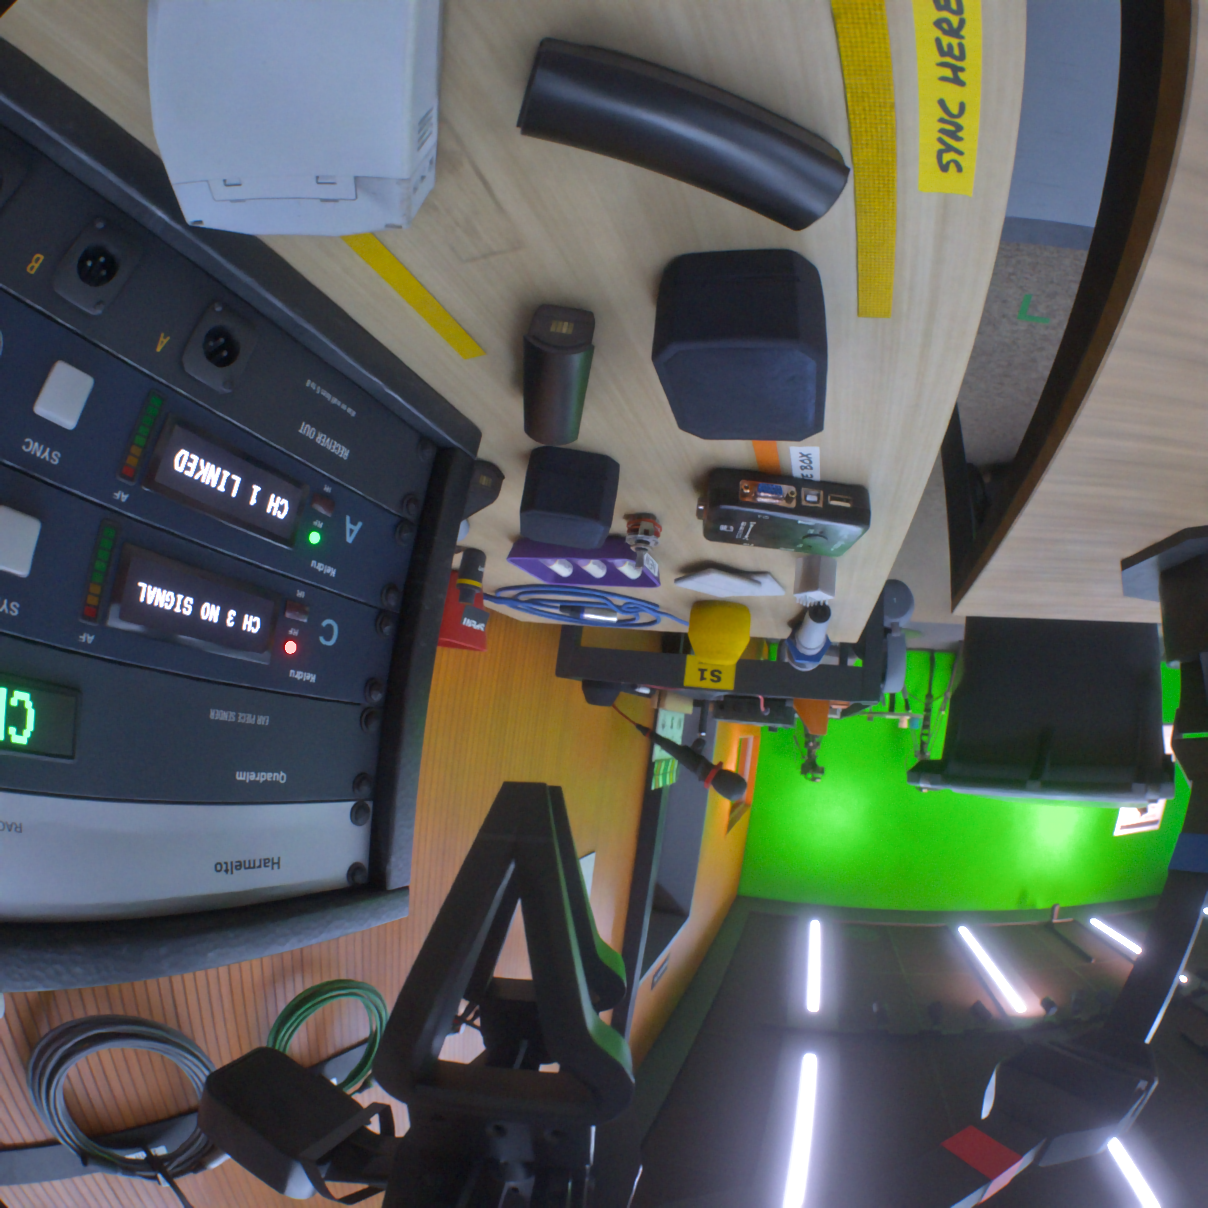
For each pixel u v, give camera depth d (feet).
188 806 0.437
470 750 2.729
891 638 2.671
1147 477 0.626
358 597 0.708
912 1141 3.954
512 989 0.462
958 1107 4.437
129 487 0.368
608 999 0.441
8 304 0.178
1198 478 0.552
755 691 2.647
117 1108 0.542
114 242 0.264
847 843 15.945
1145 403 0.470
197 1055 0.862
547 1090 0.258
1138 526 0.796
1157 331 0.347
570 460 0.937
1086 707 3.378
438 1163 0.202
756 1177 3.752
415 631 0.785
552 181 0.384
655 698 4.565
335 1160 0.258
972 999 7.939
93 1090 0.499
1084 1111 0.325
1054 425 0.668
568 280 0.524
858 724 16.799
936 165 0.281
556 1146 0.221
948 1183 0.321
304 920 0.541
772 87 0.256
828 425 0.741
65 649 0.341
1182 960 0.471
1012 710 4.033
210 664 0.481
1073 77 0.662
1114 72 0.513
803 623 1.874
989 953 10.053
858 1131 4.487
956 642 14.458
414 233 0.448
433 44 0.207
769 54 0.226
